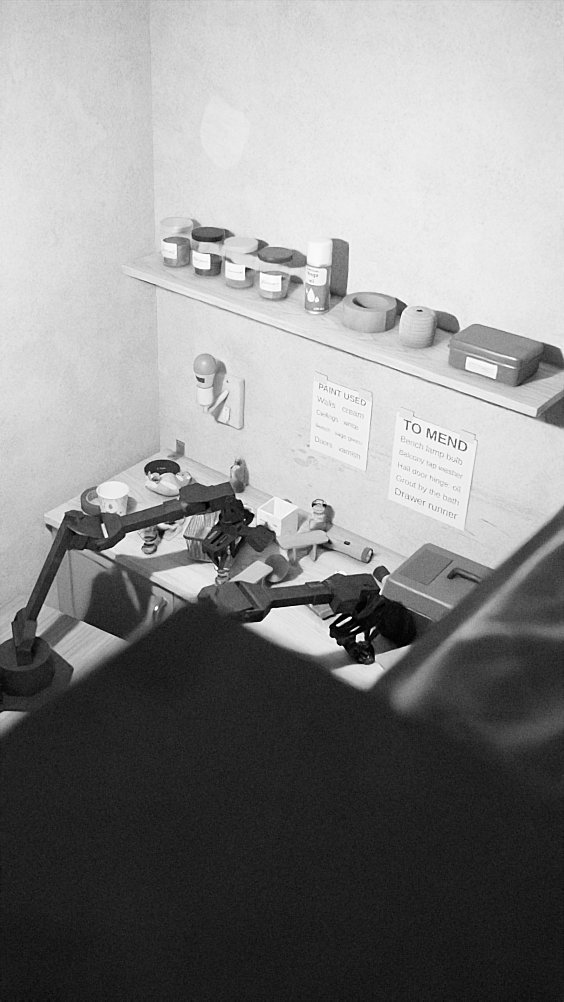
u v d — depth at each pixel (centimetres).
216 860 29.9
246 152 248.7
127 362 287.4
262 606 203.9
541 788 32.5
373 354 223.1
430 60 211.0
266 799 31.8
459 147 214.5
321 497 278.2
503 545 247.3
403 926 28.3
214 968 27.1
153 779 32.3
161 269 259.0
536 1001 26.6
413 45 212.0
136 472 297.2
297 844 30.4
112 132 254.4
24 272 248.5
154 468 298.0
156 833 30.6
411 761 33.2
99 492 270.3
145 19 250.0
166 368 296.1
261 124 242.9
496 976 27.1
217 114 249.6
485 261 221.0
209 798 31.7
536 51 197.2
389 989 26.8
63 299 261.1
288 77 233.3
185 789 32.0
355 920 28.4
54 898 28.7
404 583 231.5
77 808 31.3
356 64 221.6
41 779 32.2
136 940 27.7
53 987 26.5
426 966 27.3
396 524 265.5
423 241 228.4
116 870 29.5
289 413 273.4
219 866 29.7
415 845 30.5
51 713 34.5
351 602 213.5
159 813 31.2
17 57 226.3
